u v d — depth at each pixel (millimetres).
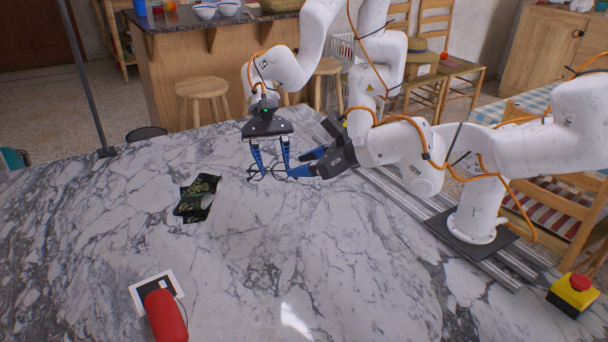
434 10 3206
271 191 1231
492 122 1635
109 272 942
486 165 832
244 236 1056
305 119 1671
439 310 872
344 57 2669
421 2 3054
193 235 1055
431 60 2778
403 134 682
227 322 834
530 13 3318
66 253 991
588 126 580
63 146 2828
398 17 3024
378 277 947
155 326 783
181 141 1485
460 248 1000
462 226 1027
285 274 948
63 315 841
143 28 2087
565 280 885
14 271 939
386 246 1037
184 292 897
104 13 4257
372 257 1002
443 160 735
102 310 853
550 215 1533
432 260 999
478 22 3597
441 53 3266
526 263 999
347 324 837
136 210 1138
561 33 3168
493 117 1645
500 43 3951
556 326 847
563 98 597
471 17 3508
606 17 2901
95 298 879
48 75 3995
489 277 956
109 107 3402
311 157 868
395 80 1199
